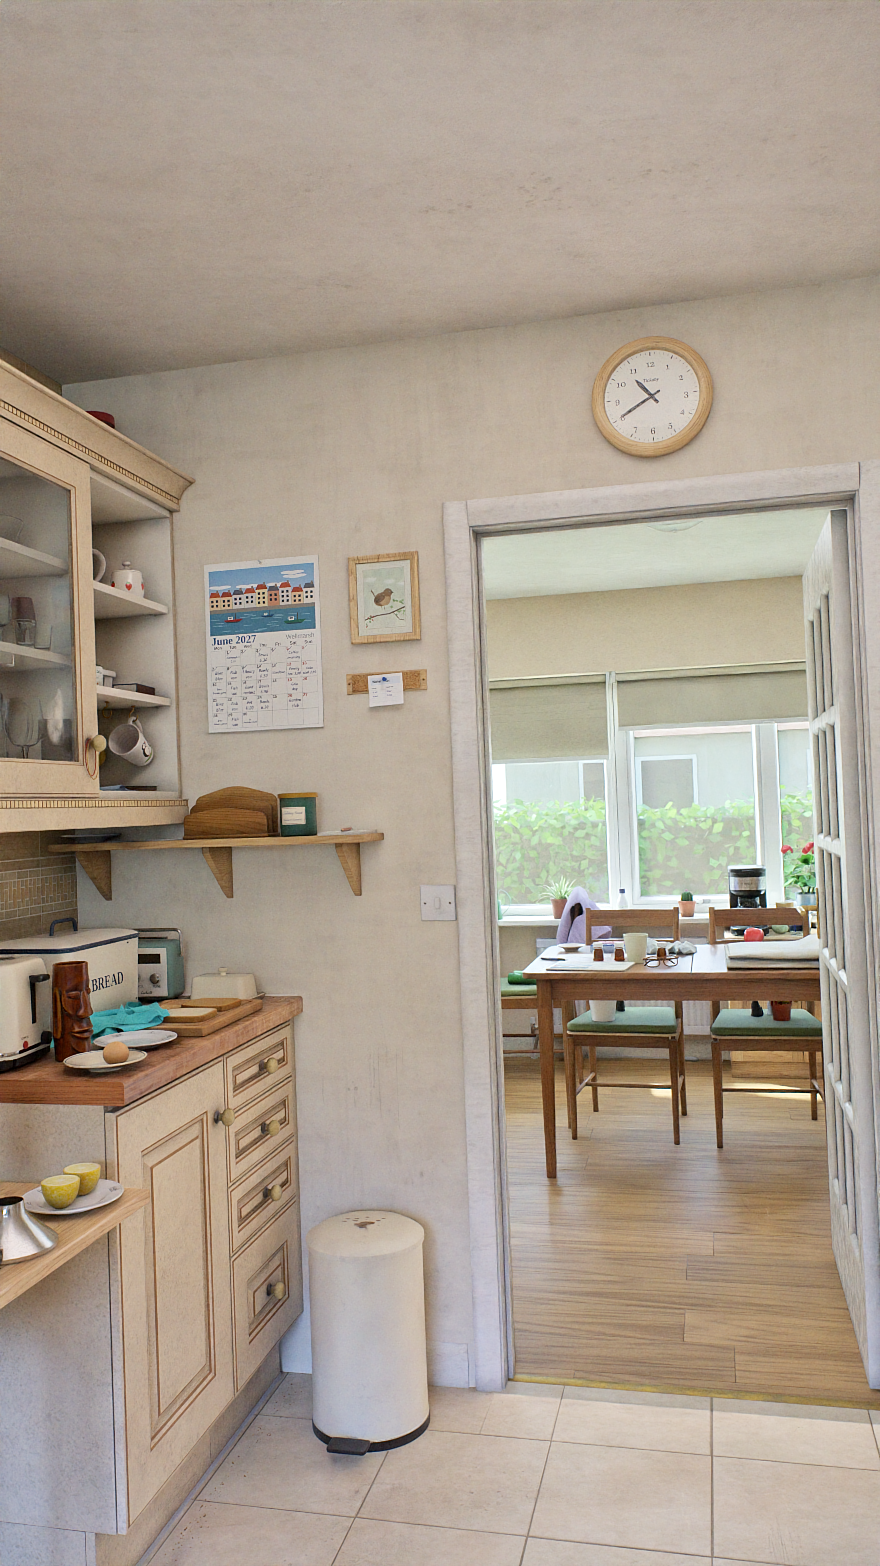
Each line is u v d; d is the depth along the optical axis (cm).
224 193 213.6
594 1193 408.5
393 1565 211.3
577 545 515.8
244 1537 221.1
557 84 184.9
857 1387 268.5
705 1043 612.4
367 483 284.3
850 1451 242.5
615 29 172.2
